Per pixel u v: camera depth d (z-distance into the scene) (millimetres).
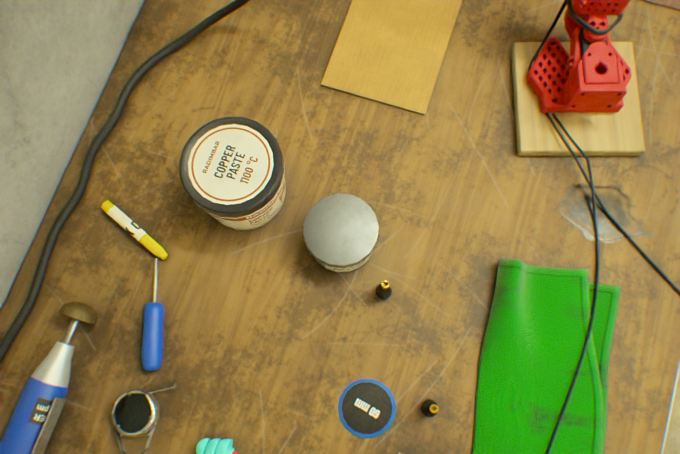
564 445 646
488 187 722
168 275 708
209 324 692
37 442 634
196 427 666
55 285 709
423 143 738
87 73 731
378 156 736
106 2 724
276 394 671
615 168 723
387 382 671
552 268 691
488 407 657
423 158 733
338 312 691
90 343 691
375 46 768
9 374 686
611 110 718
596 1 651
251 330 689
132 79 760
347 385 671
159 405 672
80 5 679
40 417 639
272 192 634
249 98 760
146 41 784
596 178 720
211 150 645
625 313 681
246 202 630
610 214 709
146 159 744
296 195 727
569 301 682
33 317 701
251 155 642
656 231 703
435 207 718
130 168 742
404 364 675
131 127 755
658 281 689
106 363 685
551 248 702
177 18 790
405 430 658
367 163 734
